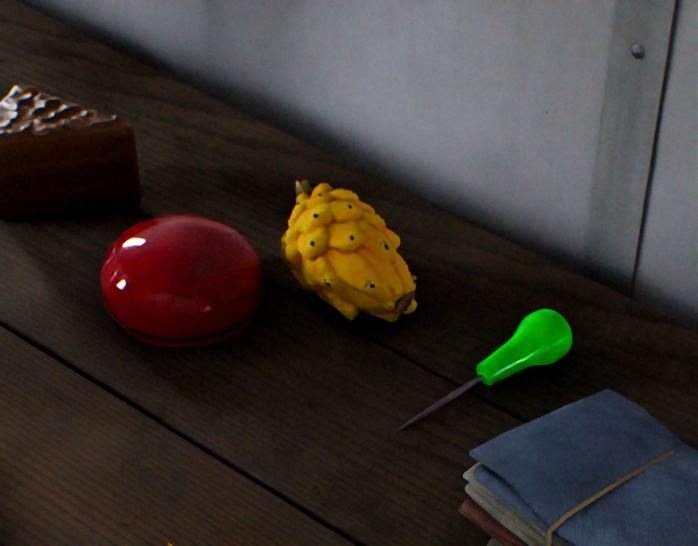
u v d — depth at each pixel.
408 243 1.188
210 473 1.010
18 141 1.158
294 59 1.335
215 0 1.360
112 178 1.196
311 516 0.989
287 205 1.221
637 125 1.136
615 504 0.875
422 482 1.006
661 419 1.051
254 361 1.089
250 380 1.075
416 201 1.227
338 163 1.263
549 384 1.075
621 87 1.128
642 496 0.877
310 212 1.096
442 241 1.190
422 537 0.972
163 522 0.978
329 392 1.067
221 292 1.082
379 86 1.286
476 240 1.192
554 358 1.073
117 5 1.449
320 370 1.083
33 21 1.412
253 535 0.971
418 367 1.086
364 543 0.968
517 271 1.165
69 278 1.152
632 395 1.068
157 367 1.083
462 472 1.013
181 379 1.074
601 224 1.206
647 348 1.103
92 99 1.324
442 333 1.113
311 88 1.340
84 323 1.116
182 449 1.025
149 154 1.268
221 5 1.359
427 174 1.303
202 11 1.379
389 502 0.993
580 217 1.220
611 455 0.905
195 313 1.079
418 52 1.240
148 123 1.300
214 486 1.001
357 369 1.084
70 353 1.092
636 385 1.075
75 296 1.137
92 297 1.137
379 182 1.245
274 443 1.030
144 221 1.131
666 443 0.917
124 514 0.983
